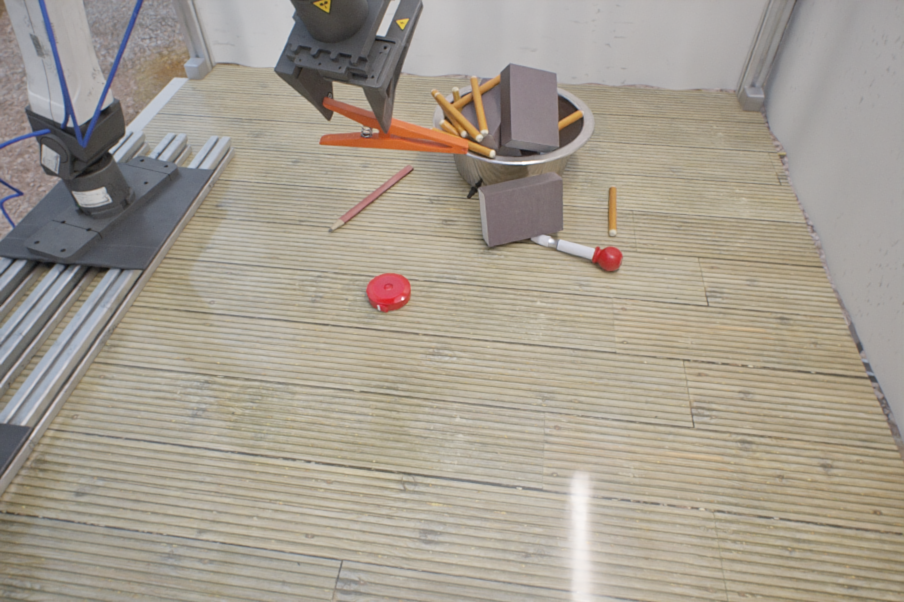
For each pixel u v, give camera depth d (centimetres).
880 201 63.7
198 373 63.6
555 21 99.1
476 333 66.9
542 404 60.4
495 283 72.2
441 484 54.7
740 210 81.0
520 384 62.1
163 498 54.1
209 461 56.6
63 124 61.8
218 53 111.9
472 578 49.1
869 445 56.8
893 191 61.6
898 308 59.4
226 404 60.9
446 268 74.0
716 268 73.4
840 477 54.6
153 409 60.6
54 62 59.1
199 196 82.8
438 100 79.8
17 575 49.7
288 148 92.7
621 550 50.4
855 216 68.4
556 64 104.0
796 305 69.1
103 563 50.3
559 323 67.7
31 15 55.9
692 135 93.8
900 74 62.9
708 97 101.7
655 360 64.0
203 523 52.5
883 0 66.3
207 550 50.9
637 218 80.1
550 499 53.6
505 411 59.9
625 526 51.8
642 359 64.1
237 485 54.9
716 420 58.9
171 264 75.2
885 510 52.5
